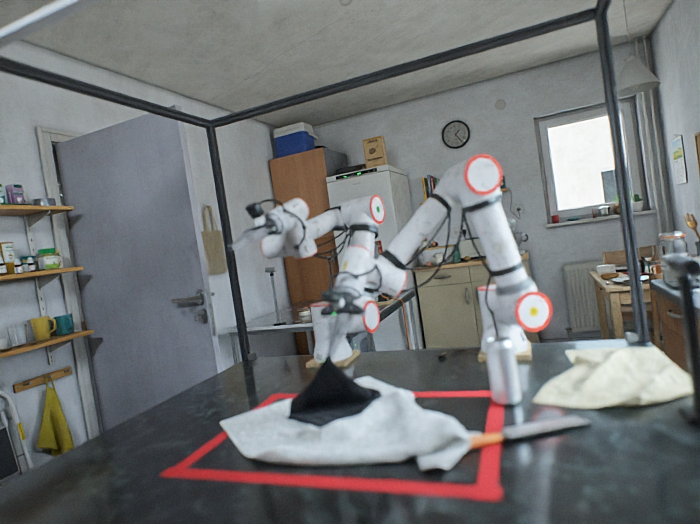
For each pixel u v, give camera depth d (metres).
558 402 1.056
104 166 2.298
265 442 1.069
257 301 3.973
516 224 3.990
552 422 0.954
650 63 3.651
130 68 2.841
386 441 0.971
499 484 0.766
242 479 0.915
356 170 4.106
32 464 2.049
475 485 0.774
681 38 2.969
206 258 3.435
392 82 3.823
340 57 3.150
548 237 4.048
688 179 3.196
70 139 2.376
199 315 2.143
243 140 4.086
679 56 3.048
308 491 0.833
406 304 3.901
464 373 1.365
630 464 0.768
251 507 0.808
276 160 4.379
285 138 4.383
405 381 1.373
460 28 2.972
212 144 1.934
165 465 1.034
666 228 3.704
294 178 4.320
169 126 2.116
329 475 0.880
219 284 3.536
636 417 0.930
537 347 1.521
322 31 2.729
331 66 3.286
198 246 2.117
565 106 3.909
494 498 0.729
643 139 3.712
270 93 3.653
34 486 1.026
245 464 0.980
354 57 3.186
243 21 2.478
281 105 1.799
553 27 1.430
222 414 1.321
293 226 1.429
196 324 2.155
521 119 4.051
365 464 0.902
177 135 2.103
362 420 1.081
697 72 2.785
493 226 1.298
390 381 1.394
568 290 3.933
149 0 2.159
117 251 2.313
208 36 2.585
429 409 1.131
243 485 0.891
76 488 0.985
